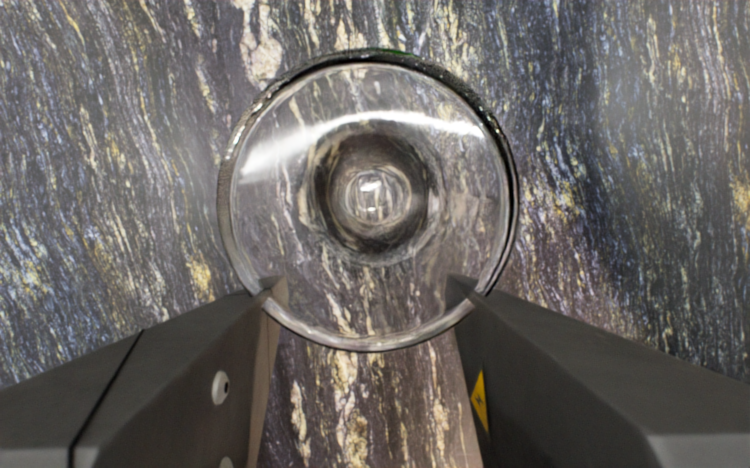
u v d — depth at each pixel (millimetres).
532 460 69
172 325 79
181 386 57
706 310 257
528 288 255
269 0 233
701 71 237
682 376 55
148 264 255
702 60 236
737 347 260
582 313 257
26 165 247
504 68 238
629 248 252
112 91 241
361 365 263
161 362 61
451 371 263
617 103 240
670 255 252
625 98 240
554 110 241
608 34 235
